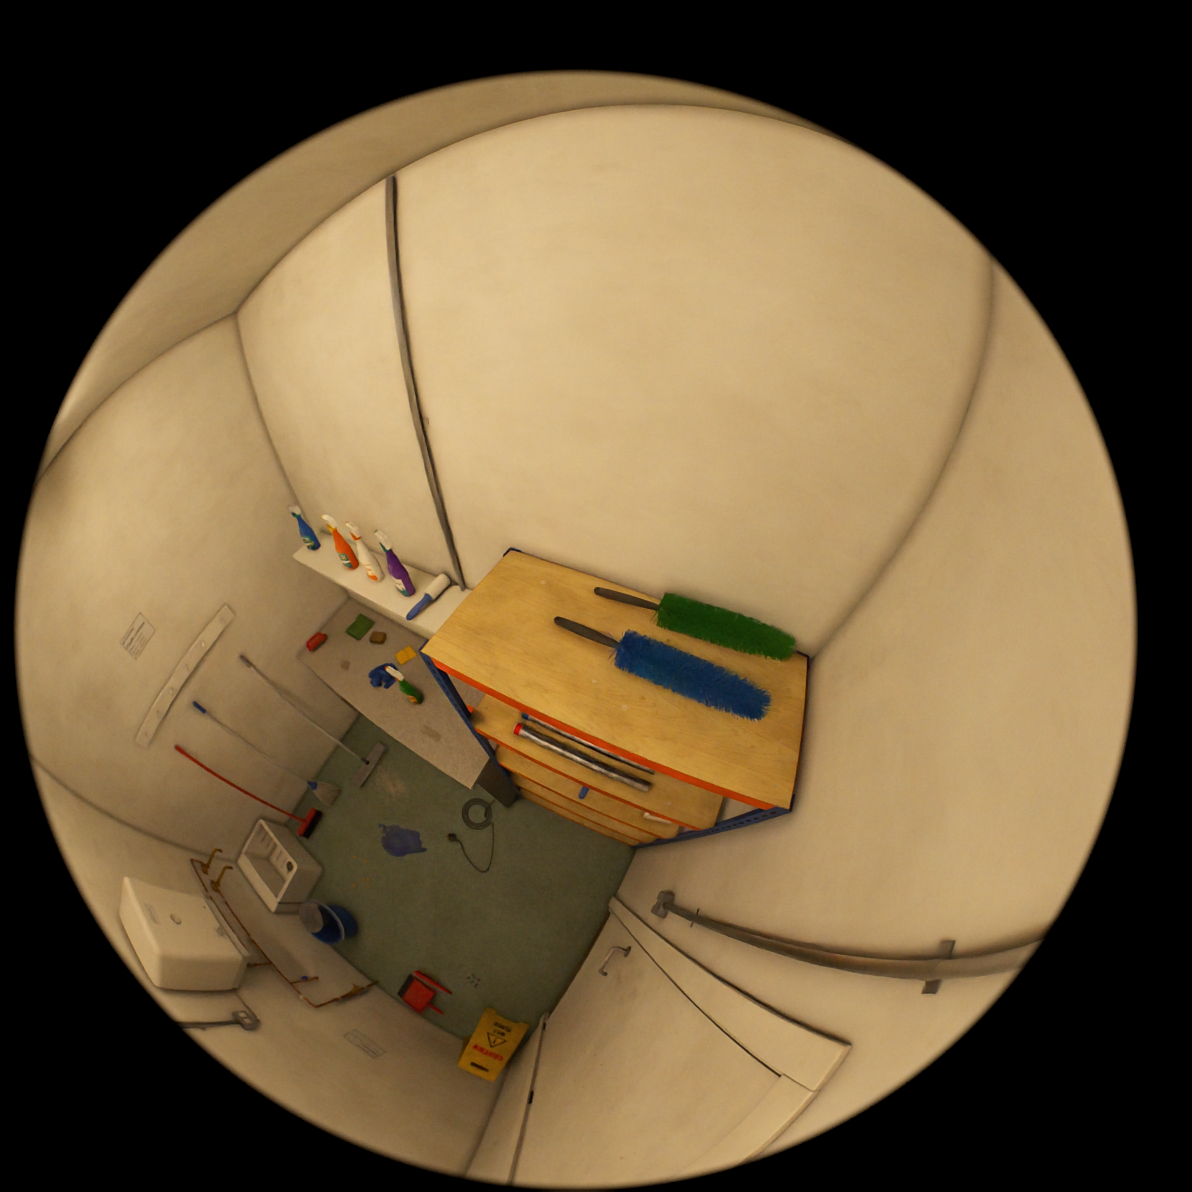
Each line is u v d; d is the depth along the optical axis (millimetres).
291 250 282
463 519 951
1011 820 78
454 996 1211
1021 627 132
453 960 1393
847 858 303
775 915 374
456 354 548
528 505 807
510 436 673
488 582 866
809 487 472
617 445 593
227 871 1065
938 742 234
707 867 776
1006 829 79
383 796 2070
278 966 685
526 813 2082
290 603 1593
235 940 475
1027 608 123
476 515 915
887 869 218
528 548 925
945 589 287
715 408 458
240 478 1015
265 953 701
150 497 557
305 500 1353
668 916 806
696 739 616
